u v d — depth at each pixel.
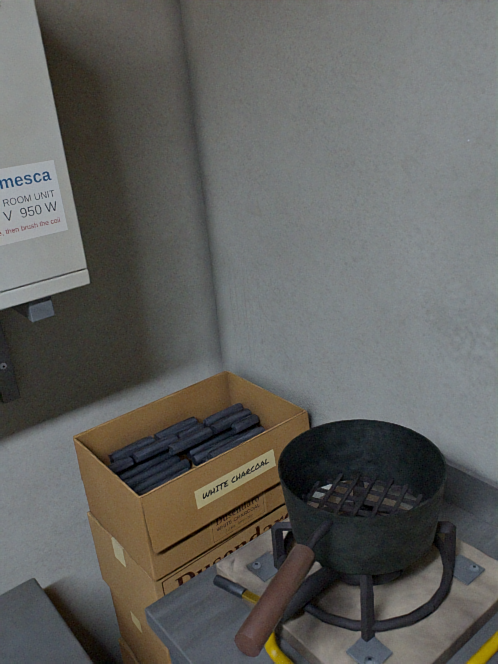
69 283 0.945
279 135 1.210
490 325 0.972
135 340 1.467
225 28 1.236
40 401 1.357
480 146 0.892
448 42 0.881
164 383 1.552
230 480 1.261
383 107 1.001
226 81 1.284
